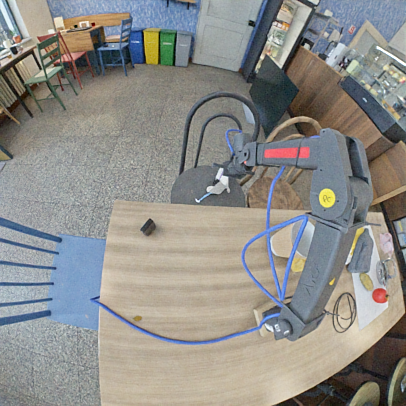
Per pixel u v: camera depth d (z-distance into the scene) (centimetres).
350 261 41.7
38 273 75.1
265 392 22.7
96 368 58.3
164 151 141.9
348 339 30.7
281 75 136.4
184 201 75.0
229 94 53.4
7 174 96.9
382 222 58.8
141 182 123.6
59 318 40.3
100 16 151.8
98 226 101.3
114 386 19.1
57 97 128.2
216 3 155.7
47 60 161.6
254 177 148.5
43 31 125.2
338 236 15.7
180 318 29.8
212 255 37.7
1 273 64.2
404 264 135.7
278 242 36.9
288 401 33.0
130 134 144.2
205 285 34.2
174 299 31.5
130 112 159.1
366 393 24.5
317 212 17.6
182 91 196.2
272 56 216.1
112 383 19.3
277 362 27.0
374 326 33.1
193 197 76.9
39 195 98.7
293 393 22.5
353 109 115.7
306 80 178.4
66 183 109.1
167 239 37.4
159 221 39.0
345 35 162.2
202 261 36.6
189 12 170.8
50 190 103.0
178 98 186.1
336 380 63.1
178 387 21.8
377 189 116.8
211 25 189.4
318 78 155.8
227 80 241.4
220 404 20.6
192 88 204.8
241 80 254.5
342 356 27.9
